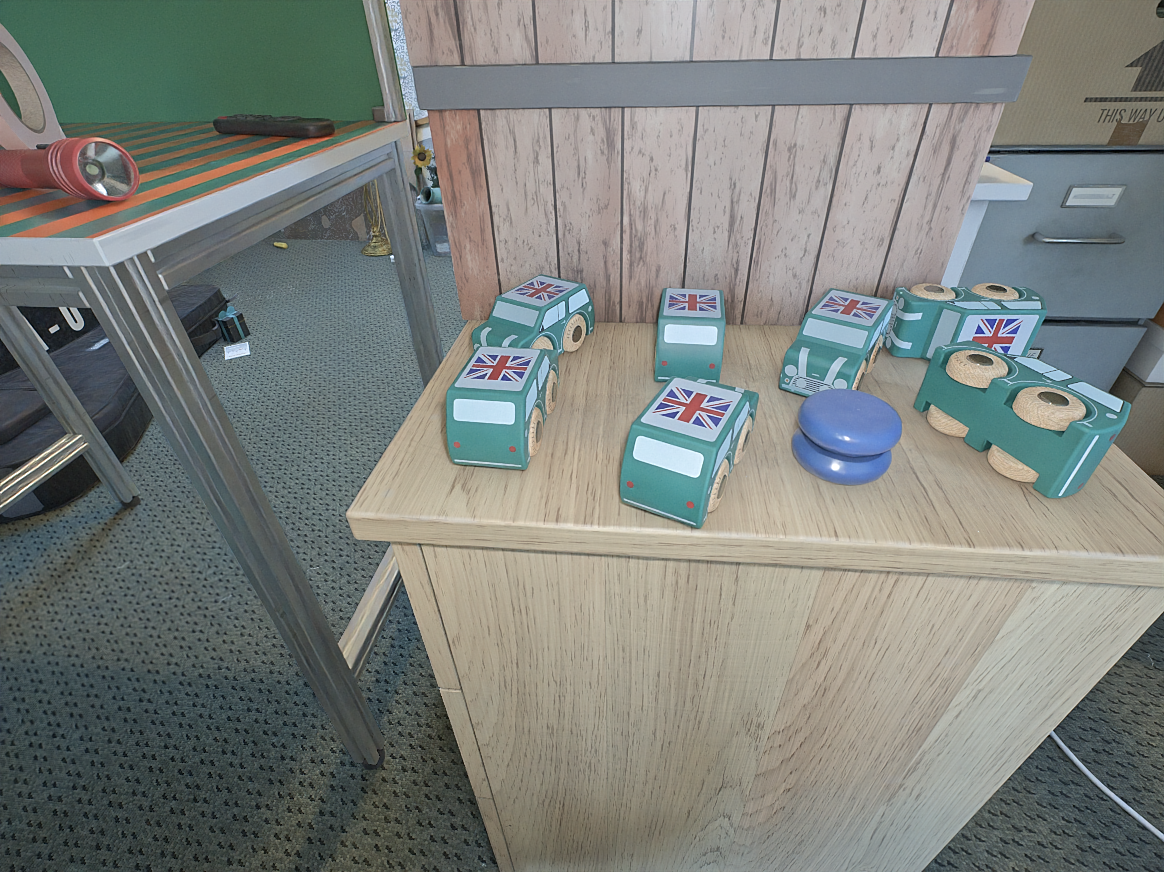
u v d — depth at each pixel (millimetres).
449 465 337
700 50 370
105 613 1078
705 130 399
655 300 477
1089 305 1163
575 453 344
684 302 399
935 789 447
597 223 443
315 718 905
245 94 808
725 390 303
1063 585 302
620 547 300
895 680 366
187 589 1120
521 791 524
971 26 350
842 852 536
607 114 399
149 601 1098
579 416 376
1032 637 329
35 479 1102
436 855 752
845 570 311
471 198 440
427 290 934
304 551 1196
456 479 326
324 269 2607
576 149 413
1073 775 815
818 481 318
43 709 926
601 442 352
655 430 275
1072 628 321
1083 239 1055
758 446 346
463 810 794
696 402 294
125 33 778
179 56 788
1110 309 1164
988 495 306
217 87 806
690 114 394
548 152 416
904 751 417
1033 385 309
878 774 441
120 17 768
